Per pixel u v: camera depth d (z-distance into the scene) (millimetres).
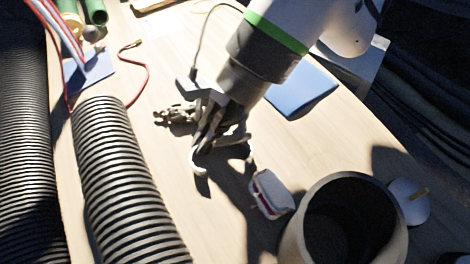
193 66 285
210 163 420
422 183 383
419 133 2126
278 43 275
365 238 272
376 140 436
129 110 489
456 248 323
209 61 561
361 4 277
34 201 467
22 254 398
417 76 2398
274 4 254
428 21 2539
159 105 493
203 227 362
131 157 305
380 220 249
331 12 258
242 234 356
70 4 662
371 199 256
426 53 2659
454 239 330
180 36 626
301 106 467
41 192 493
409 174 394
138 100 503
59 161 427
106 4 804
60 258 434
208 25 651
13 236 410
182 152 433
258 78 314
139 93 508
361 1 275
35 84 706
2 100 617
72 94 522
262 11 264
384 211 240
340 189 274
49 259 414
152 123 469
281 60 289
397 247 204
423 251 321
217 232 358
